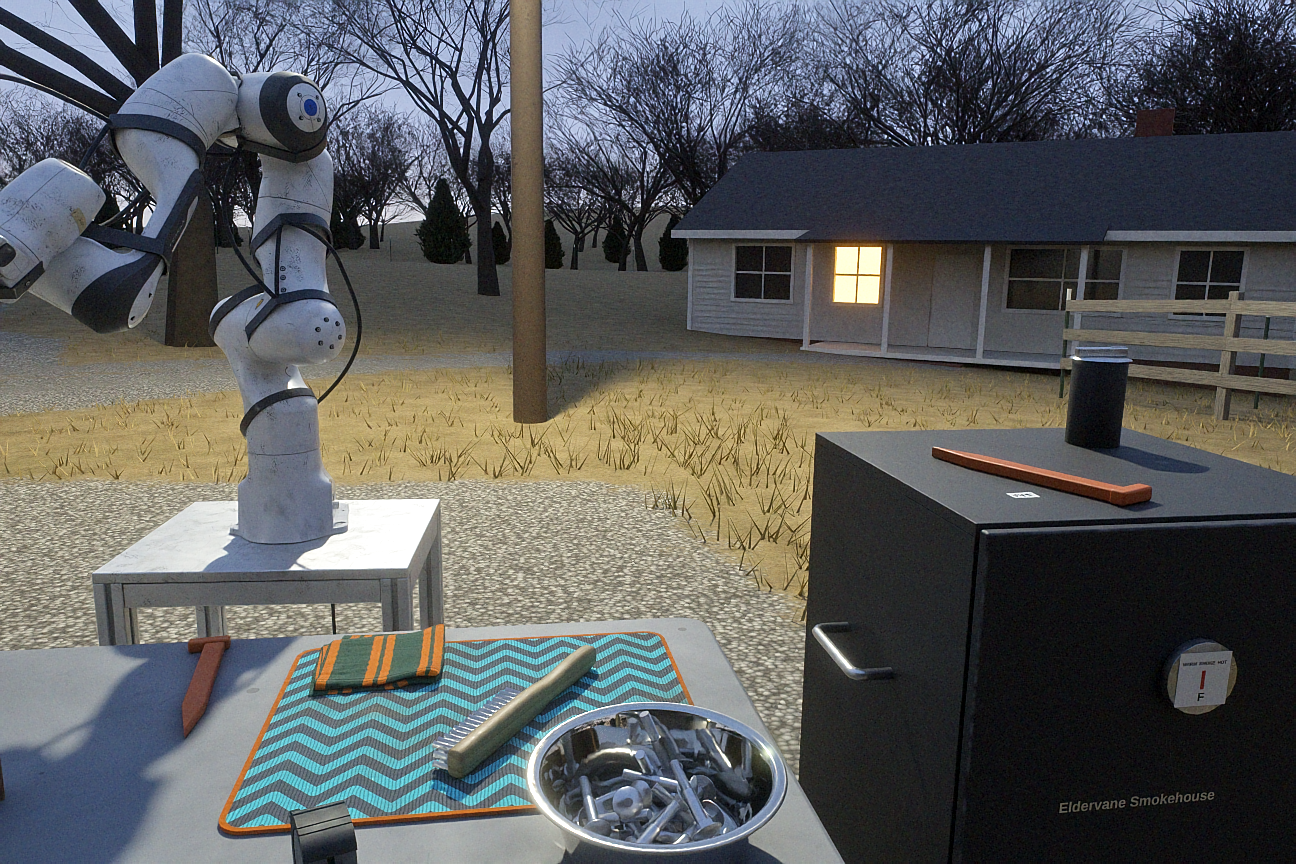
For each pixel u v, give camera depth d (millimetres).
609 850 680
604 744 831
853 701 1055
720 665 1103
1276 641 830
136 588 1344
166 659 1099
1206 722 835
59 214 1084
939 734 850
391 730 936
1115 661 807
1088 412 1088
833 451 1104
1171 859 859
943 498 856
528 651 1124
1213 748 842
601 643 1150
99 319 1158
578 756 812
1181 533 793
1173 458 1040
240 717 966
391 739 919
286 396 1460
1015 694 798
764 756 778
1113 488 851
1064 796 826
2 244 1005
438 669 1042
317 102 1364
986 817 817
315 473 1507
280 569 1358
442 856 750
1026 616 785
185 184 1241
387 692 1016
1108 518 798
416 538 1512
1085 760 822
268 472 1466
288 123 1339
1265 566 813
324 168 1460
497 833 780
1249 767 853
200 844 761
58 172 1093
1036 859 835
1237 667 829
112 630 1357
